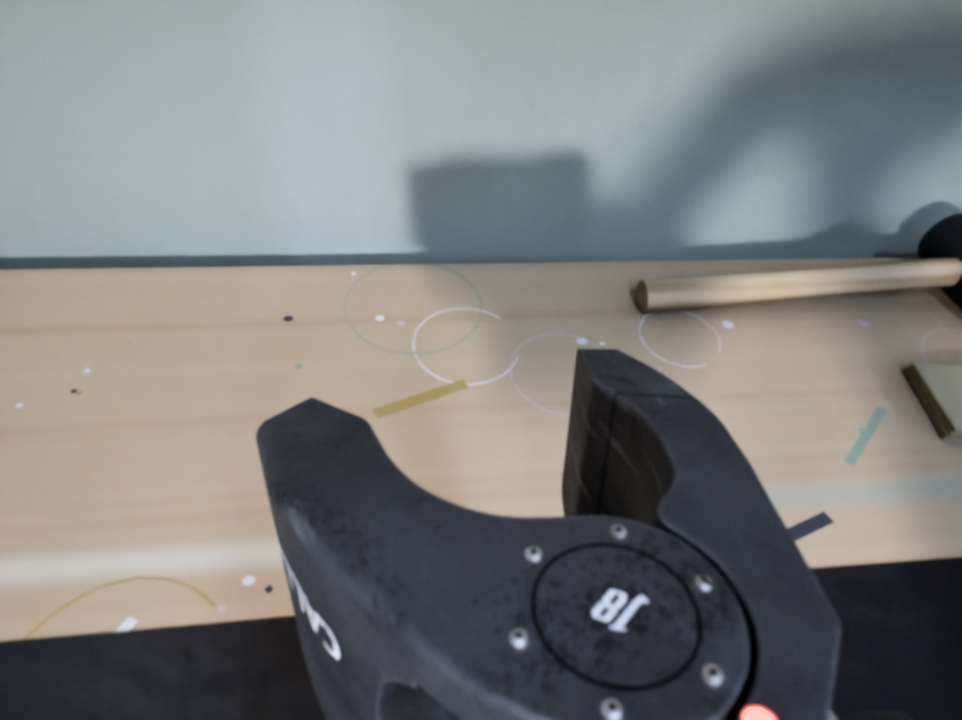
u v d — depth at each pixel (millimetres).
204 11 427
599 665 98
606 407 169
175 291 504
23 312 476
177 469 394
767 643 102
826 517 406
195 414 424
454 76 477
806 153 561
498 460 417
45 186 500
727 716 97
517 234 586
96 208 518
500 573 112
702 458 138
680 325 522
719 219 601
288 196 531
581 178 552
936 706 331
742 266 584
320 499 128
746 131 539
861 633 355
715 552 117
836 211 611
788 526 399
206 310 492
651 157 546
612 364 182
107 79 450
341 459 140
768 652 101
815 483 423
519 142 522
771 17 475
